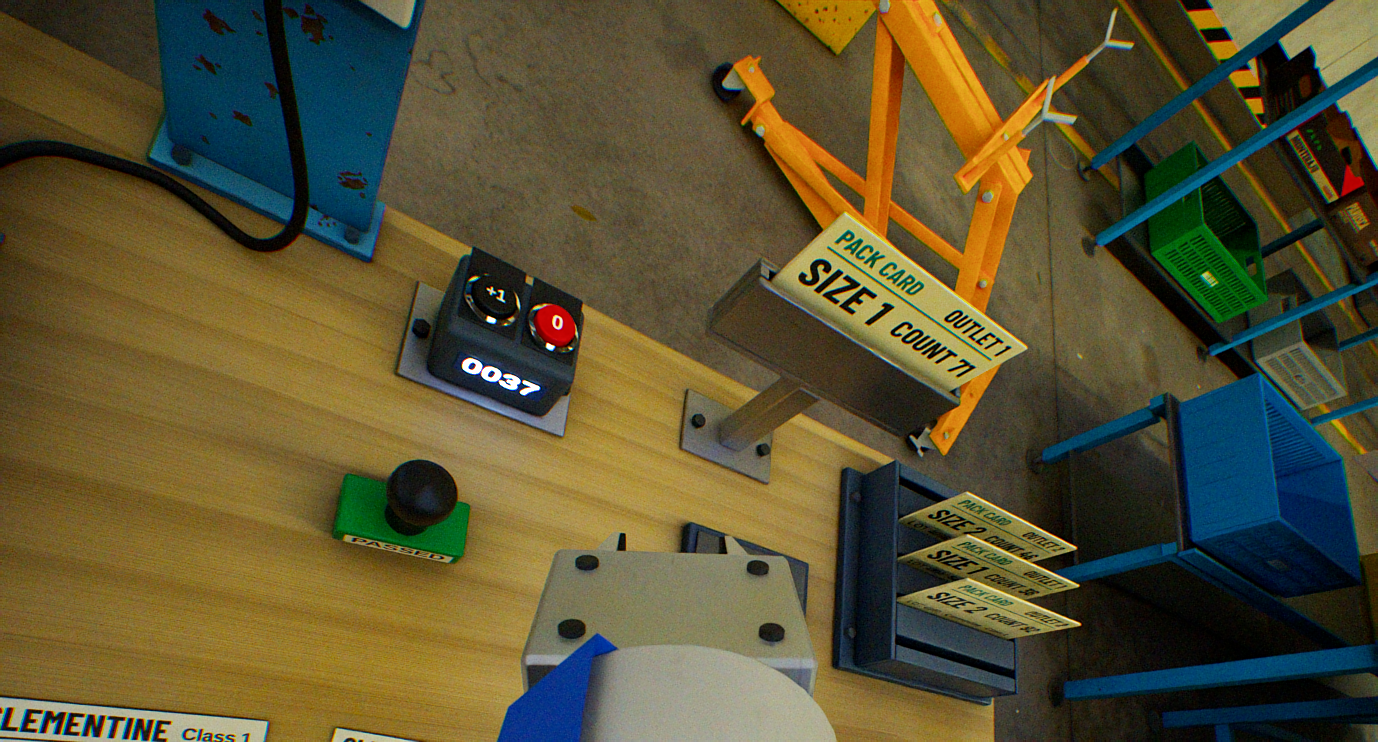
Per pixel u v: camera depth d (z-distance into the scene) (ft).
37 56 1.089
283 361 1.217
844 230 1.130
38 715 0.959
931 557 1.820
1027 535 1.911
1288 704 6.842
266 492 1.168
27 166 1.059
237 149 1.160
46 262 1.053
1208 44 12.527
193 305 1.153
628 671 0.414
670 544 1.623
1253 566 6.258
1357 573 6.475
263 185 1.229
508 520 1.405
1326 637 7.563
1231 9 11.988
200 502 1.113
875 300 1.273
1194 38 12.442
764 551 1.740
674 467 1.667
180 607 1.075
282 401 1.205
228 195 1.199
